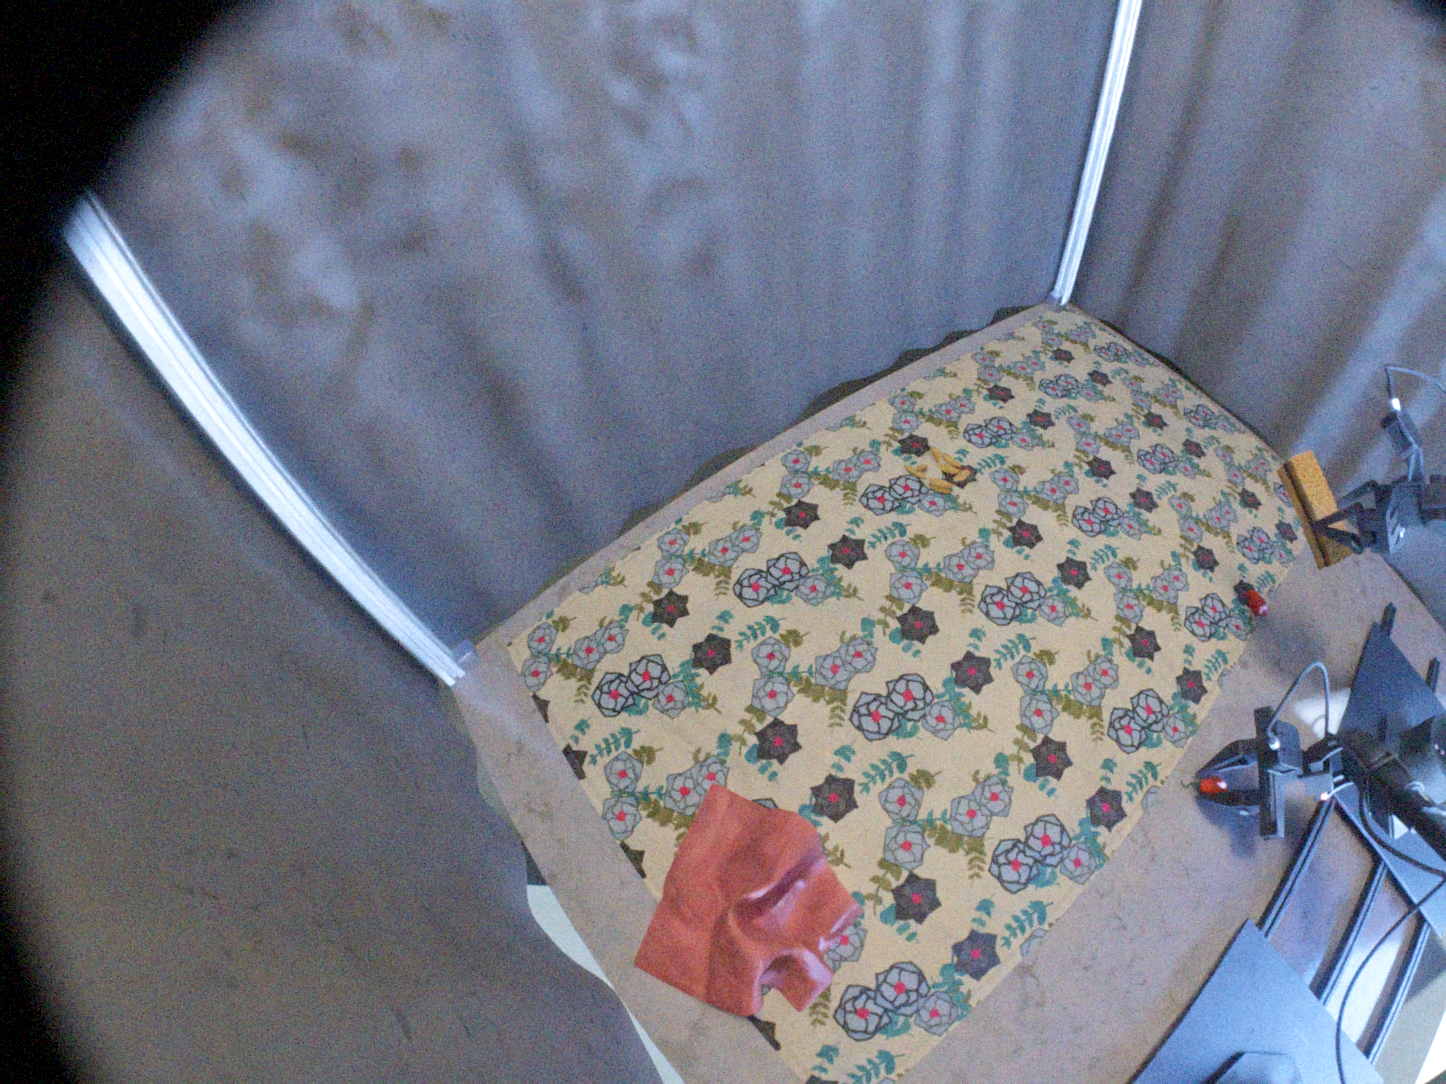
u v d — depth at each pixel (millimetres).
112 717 122
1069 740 660
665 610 738
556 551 750
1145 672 702
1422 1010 1022
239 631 265
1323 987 482
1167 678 698
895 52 484
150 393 198
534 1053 311
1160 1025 501
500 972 363
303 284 282
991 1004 527
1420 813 328
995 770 645
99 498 137
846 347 888
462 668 684
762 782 638
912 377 964
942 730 667
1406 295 524
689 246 561
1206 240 796
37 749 74
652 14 310
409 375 431
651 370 653
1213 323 900
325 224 267
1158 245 874
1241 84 514
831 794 632
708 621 731
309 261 275
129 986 70
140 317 162
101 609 122
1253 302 791
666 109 406
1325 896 550
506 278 434
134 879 100
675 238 544
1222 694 688
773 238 622
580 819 612
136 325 160
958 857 600
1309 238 617
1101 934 556
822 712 676
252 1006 121
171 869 125
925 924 567
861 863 598
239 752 213
